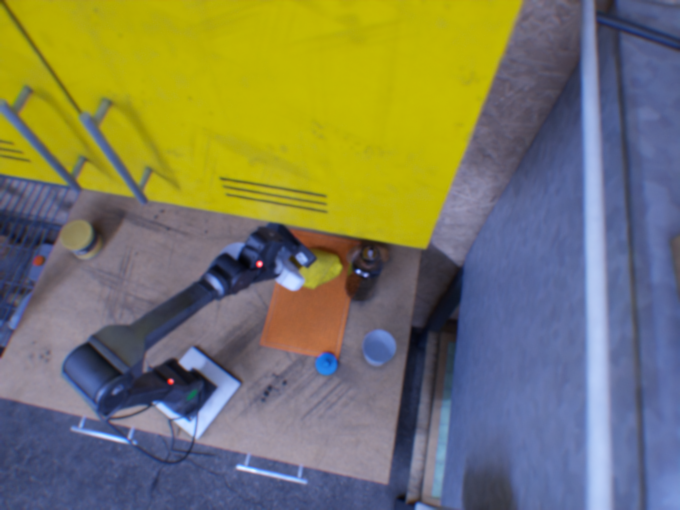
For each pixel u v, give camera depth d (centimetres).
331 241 124.3
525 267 76.2
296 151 52.8
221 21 38.5
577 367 51.7
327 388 109.3
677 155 48.7
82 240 117.3
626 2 58.1
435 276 148.0
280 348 112.8
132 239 124.9
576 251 57.6
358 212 62.4
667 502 35.6
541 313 65.5
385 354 112.5
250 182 60.8
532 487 57.6
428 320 187.5
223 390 108.1
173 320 75.7
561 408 53.8
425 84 40.4
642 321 41.4
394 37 36.7
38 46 45.4
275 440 104.7
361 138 48.6
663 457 36.9
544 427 57.4
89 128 48.7
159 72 45.5
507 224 92.1
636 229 45.1
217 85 45.6
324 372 109.9
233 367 111.2
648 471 36.5
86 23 41.5
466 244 125.4
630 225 45.9
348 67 40.4
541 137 80.0
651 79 52.9
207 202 68.3
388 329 114.9
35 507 178.5
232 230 125.9
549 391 58.0
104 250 123.6
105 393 66.5
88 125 48.3
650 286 42.8
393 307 117.2
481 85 39.2
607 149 53.9
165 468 184.4
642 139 49.5
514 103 78.4
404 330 114.8
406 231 64.4
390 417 106.6
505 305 83.6
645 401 38.7
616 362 44.0
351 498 180.1
